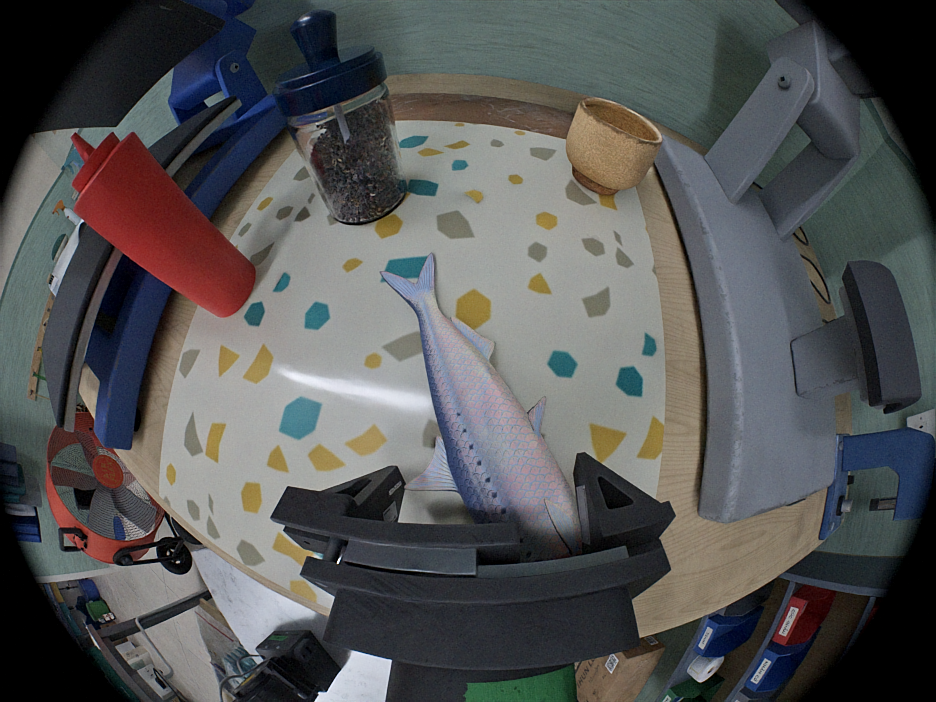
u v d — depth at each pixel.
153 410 0.145
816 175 0.080
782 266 0.152
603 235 0.196
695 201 0.165
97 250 0.080
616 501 0.096
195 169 0.259
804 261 0.227
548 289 0.179
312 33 0.060
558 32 0.211
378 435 0.150
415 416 0.154
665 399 0.158
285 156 0.236
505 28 0.224
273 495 0.135
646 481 0.141
